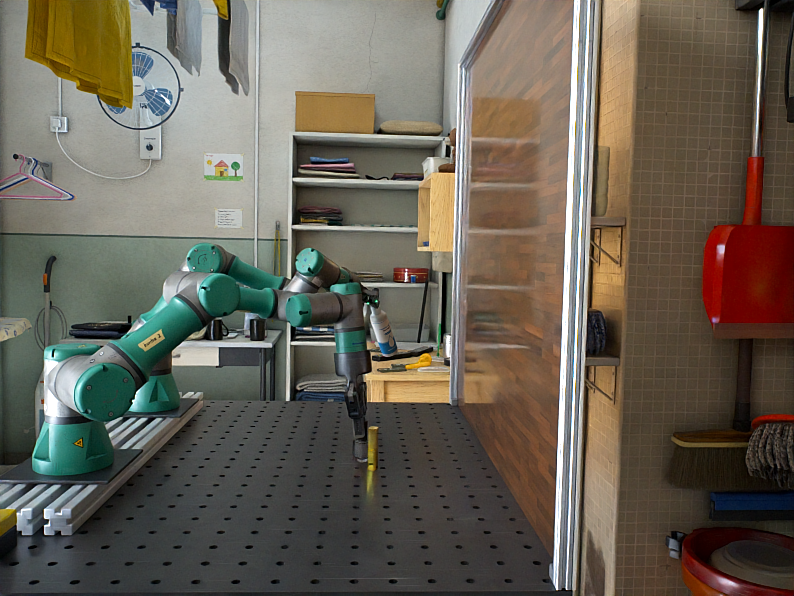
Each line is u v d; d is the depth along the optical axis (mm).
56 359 1152
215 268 1495
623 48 1352
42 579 885
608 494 1391
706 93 1314
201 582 886
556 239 984
